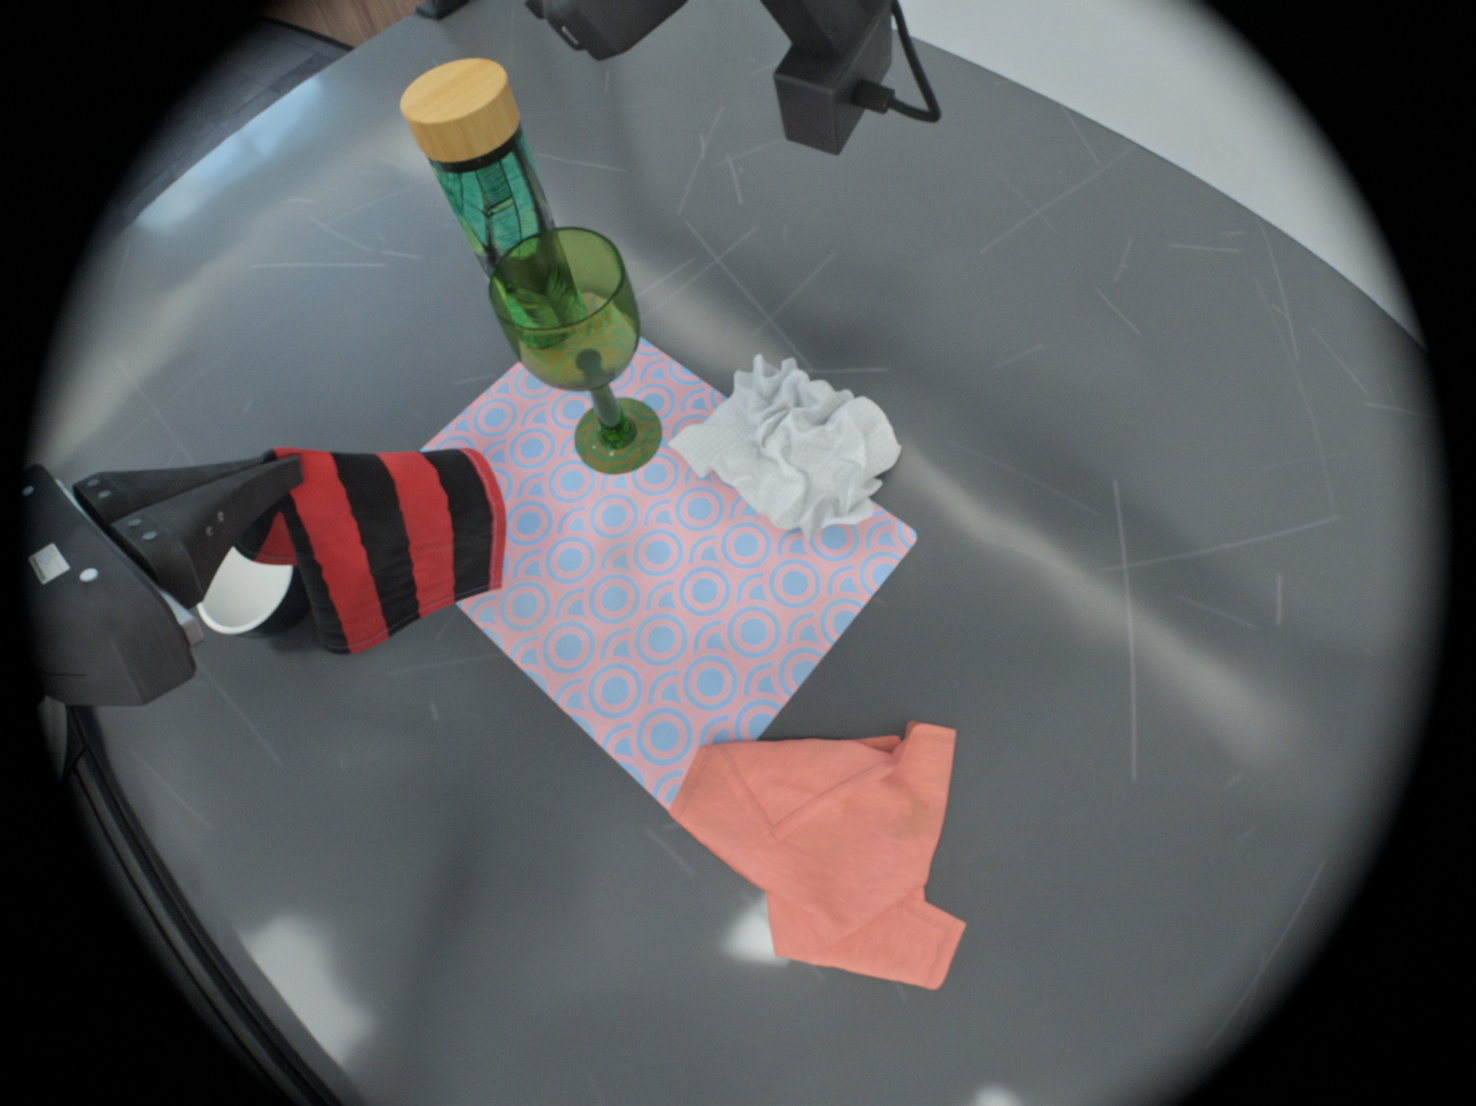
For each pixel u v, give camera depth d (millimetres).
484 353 562
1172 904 381
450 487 311
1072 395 525
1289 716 421
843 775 413
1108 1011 359
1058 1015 361
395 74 747
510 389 542
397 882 404
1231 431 509
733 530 486
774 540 482
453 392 548
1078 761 419
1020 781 416
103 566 165
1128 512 485
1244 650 440
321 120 720
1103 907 383
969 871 397
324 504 270
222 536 213
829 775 416
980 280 574
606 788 424
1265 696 427
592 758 432
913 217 606
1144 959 369
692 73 709
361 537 295
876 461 487
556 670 451
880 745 427
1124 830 400
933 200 615
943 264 583
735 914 393
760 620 459
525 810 420
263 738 441
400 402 546
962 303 565
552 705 446
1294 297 564
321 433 538
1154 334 548
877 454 485
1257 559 466
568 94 703
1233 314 556
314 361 569
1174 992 359
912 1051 358
